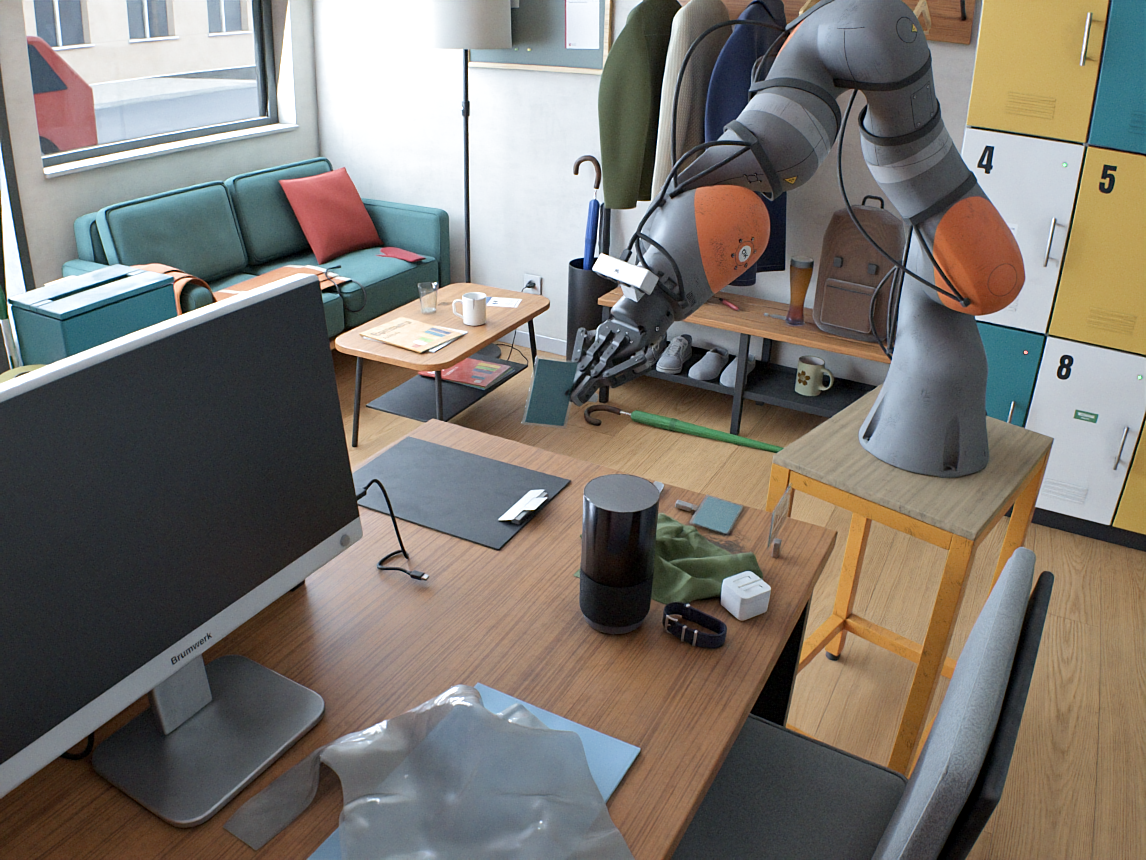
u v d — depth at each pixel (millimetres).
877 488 1476
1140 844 1616
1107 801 1728
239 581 908
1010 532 1753
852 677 2112
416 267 3747
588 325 3568
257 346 892
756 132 1201
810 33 1270
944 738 783
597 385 1166
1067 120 2264
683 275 1167
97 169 3170
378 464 1479
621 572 1056
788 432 3329
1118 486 2545
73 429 719
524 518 1336
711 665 1058
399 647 1071
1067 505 2645
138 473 783
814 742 1324
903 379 1528
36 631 704
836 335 3059
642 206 3522
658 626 1124
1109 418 2492
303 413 963
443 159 3885
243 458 894
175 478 821
